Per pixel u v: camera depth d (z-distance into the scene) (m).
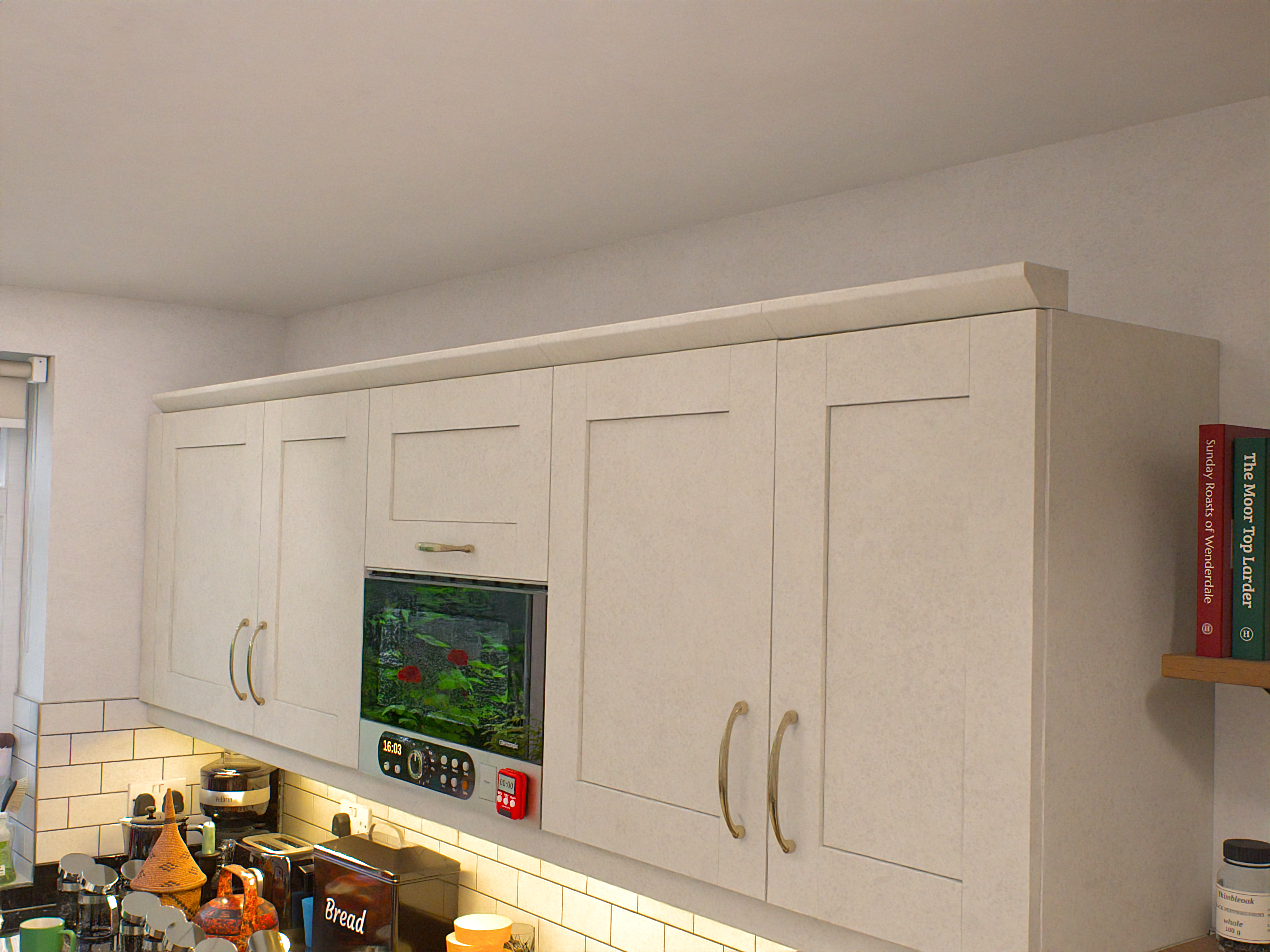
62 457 3.482
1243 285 1.724
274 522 2.997
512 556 2.290
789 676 1.791
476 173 2.195
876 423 1.703
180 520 3.431
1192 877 1.697
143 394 3.607
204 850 3.248
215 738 3.253
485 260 2.933
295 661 2.911
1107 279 1.871
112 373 3.559
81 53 1.663
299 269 3.097
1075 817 1.551
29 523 3.515
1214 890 1.724
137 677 3.592
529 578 2.250
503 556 2.310
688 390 1.965
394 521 2.596
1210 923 1.722
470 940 2.597
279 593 2.983
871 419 1.710
